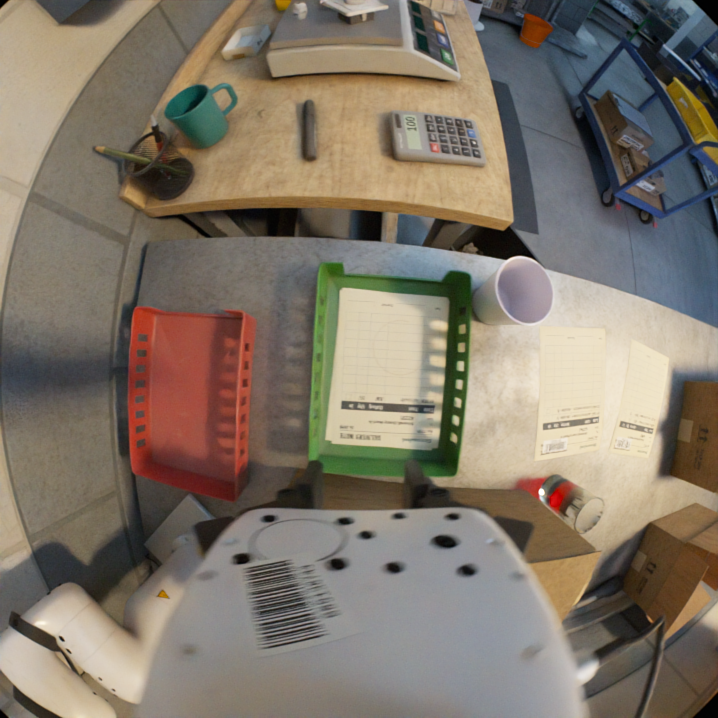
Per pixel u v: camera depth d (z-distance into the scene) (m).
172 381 0.415
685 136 0.423
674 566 0.250
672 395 0.381
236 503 0.417
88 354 0.347
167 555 0.415
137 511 0.453
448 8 0.344
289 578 0.061
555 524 0.279
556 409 0.395
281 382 0.412
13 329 0.202
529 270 0.313
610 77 1.158
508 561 0.064
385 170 0.383
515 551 0.069
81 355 0.332
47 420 0.263
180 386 0.415
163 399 0.417
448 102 0.376
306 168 0.387
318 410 0.397
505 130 1.233
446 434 0.398
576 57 1.174
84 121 0.212
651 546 0.346
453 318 0.397
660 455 0.383
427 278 0.390
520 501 0.352
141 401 0.423
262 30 0.356
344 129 0.384
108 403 0.397
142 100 0.301
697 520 0.296
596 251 1.226
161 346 0.416
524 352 0.397
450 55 0.332
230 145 0.392
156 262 0.419
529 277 0.323
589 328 0.390
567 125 1.214
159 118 0.346
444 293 0.397
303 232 0.985
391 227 1.077
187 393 0.414
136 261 0.432
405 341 0.399
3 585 0.105
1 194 0.134
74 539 0.275
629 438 0.387
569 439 0.394
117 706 0.121
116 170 0.319
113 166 0.309
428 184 0.380
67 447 0.298
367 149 0.383
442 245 0.595
